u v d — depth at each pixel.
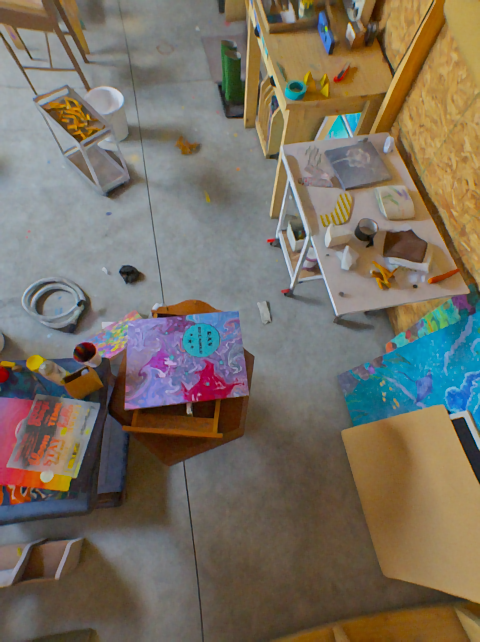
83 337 2.226
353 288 1.533
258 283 2.424
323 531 1.852
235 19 3.555
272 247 2.546
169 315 1.697
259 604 1.728
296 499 1.906
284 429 2.045
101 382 1.543
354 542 1.839
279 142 2.741
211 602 1.725
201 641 1.678
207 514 1.864
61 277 2.388
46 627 1.697
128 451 1.874
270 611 1.721
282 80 1.875
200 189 2.734
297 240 2.336
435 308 1.872
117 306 2.318
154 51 3.354
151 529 1.830
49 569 1.653
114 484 1.802
